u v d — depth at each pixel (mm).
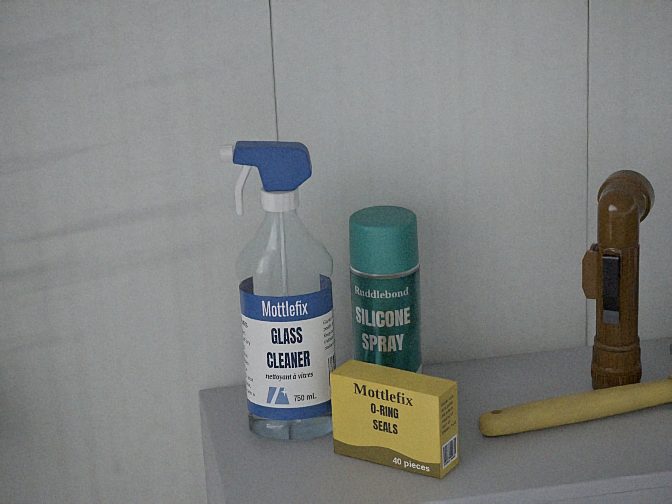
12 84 1546
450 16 1594
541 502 1462
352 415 1507
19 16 1526
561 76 1634
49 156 1575
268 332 1521
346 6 1573
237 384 1686
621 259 1567
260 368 1538
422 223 1661
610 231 1563
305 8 1568
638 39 1633
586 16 1617
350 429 1513
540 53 1622
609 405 1564
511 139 1647
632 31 1629
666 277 1726
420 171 1642
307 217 1638
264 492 1472
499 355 1724
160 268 1631
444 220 1663
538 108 1641
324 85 1596
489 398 1627
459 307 1698
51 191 1586
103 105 1567
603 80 1642
